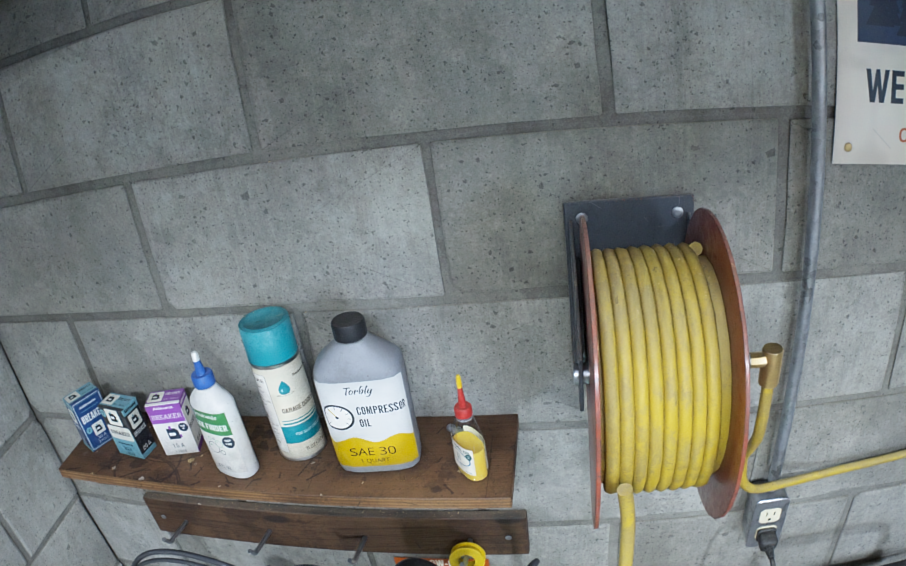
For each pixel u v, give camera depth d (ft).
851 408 2.615
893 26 1.879
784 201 2.279
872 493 2.824
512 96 2.258
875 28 1.899
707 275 1.776
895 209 2.188
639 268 1.792
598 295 1.750
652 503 2.999
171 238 2.712
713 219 1.757
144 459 2.829
